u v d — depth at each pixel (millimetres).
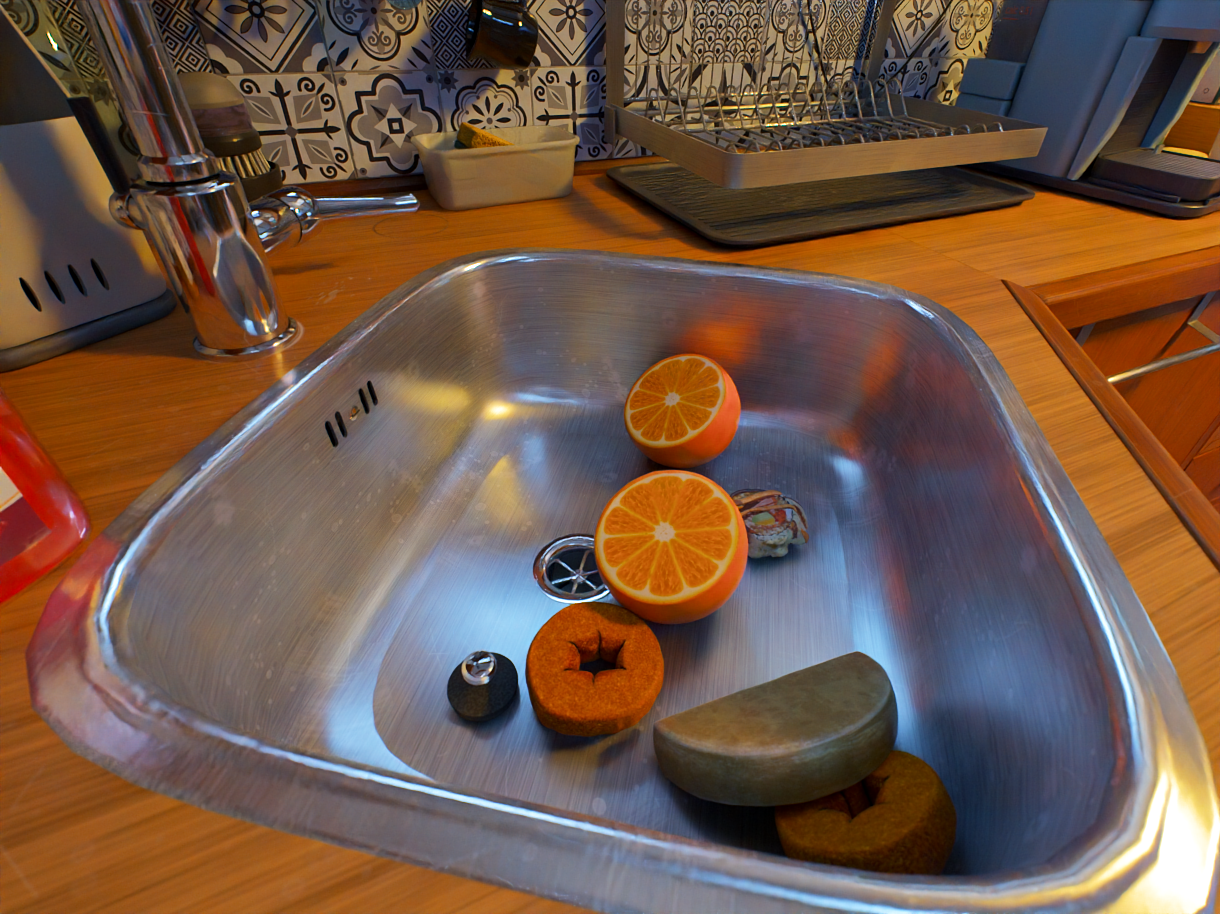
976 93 774
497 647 388
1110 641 225
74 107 318
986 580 319
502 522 476
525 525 474
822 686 330
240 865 164
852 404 526
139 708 195
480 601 416
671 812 313
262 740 189
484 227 582
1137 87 647
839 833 258
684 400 498
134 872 163
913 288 490
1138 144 760
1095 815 184
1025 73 722
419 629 397
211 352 371
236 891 160
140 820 172
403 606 410
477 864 165
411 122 641
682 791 322
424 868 165
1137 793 182
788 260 532
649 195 636
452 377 515
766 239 542
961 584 346
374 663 376
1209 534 271
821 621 409
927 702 346
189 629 270
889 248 563
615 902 159
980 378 376
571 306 547
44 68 354
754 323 525
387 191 662
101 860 165
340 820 172
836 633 402
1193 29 589
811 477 528
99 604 226
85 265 369
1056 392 368
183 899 158
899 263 533
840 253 549
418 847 168
